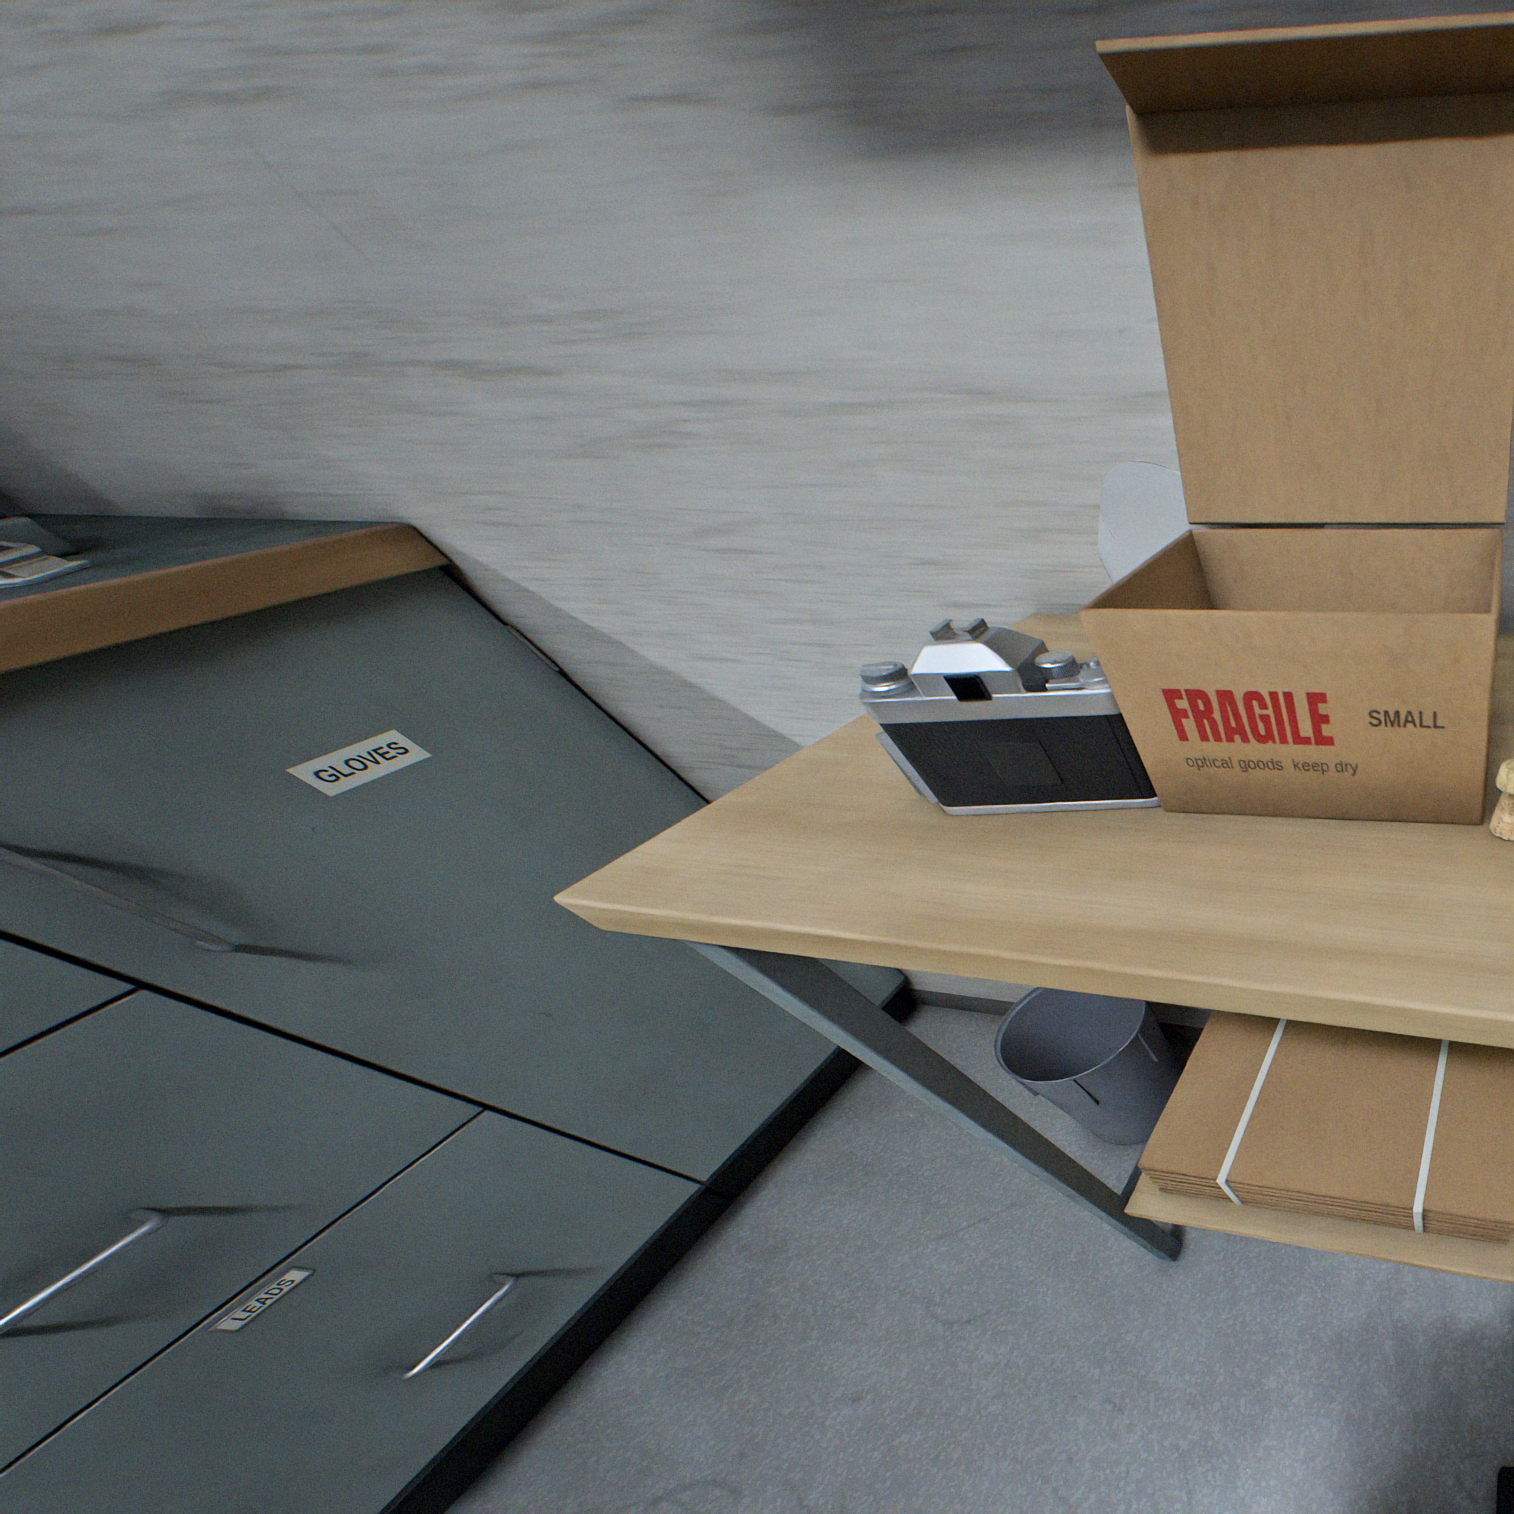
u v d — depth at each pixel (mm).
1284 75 253
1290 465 331
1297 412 320
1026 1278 941
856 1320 907
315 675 588
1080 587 553
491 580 655
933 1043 1244
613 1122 830
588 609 663
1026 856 322
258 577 547
